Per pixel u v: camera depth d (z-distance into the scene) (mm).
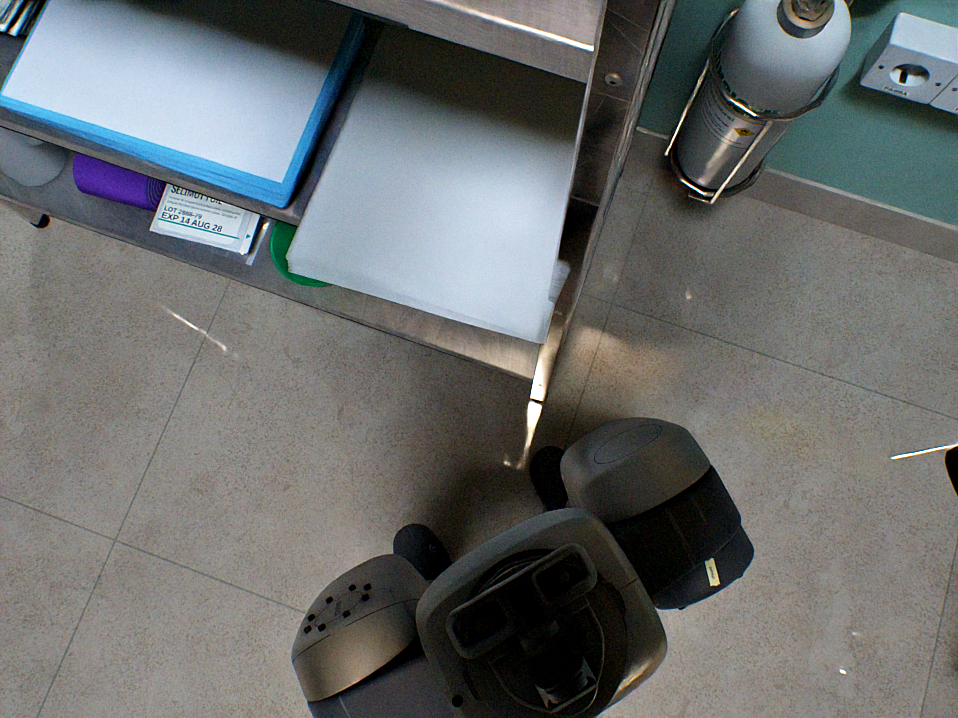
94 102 756
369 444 1257
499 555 479
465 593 472
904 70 943
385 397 1273
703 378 1276
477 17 363
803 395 1268
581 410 1266
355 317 1139
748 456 1247
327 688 516
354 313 1140
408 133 774
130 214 1178
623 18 327
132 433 1264
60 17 778
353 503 1236
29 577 1215
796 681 1171
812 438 1252
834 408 1263
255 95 756
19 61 767
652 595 514
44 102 757
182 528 1230
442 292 731
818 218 1331
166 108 754
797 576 1205
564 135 771
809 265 1317
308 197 772
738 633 1187
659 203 1345
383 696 503
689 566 524
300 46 768
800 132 1135
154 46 770
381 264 736
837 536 1218
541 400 1243
